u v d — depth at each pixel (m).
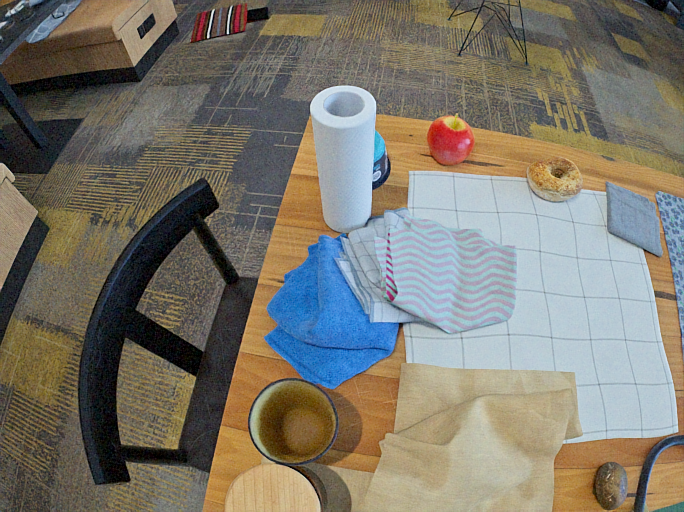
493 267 0.504
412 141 0.636
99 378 0.479
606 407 0.422
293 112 1.739
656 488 0.360
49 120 1.855
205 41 2.108
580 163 0.615
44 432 1.068
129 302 0.561
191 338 1.246
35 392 1.136
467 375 0.453
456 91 1.800
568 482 0.383
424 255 0.497
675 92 1.923
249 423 0.346
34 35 1.587
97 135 1.752
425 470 0.367
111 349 0.519
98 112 1.847
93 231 1.464
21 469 0.991
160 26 1.960
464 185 0.590
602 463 0.389
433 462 0.364
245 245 1.410
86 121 1.819
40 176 1.645
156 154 1.652
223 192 1.529
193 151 1.647
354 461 0.413
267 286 0.518
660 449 0.369
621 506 0.357
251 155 1.618
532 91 1.818
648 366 0.442
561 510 0.367
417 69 1.887
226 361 0.746
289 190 0.592
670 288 0.496
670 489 0.355
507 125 1.686
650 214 0.558
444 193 0.583
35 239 1.397
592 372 0.446
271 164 1.589
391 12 2.199
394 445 0.386
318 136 0.406
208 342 0.770
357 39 2.036
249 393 0.452
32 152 1.732
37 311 1.292
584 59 2.009
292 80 1.859
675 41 2.323
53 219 1.506
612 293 0.497
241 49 2.030
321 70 1.893
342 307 0.434
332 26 2.117
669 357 0.445
